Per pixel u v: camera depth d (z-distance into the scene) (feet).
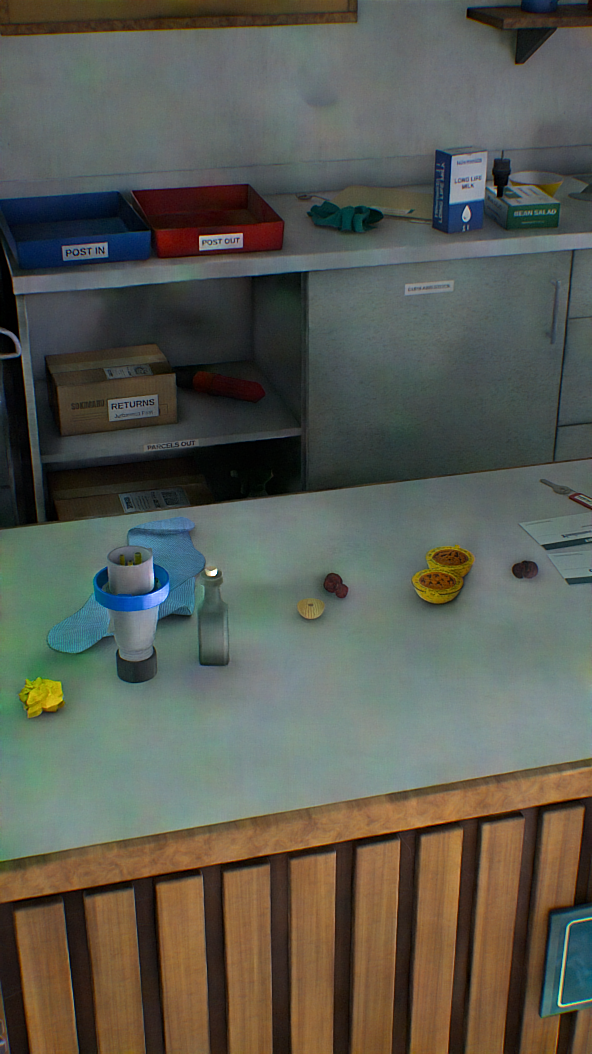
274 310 10.283
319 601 4.892
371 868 4.168
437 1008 4.525
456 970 4.520
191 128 10.329
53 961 4.003
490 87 10.795
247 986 4.253
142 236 9.012
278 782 4.047
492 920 4.407
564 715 4.347
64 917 3.947
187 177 10.434
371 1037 4.504
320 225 9.870
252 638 4.761
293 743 4.218
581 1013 4.727
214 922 4.148
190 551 5.294
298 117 10.504
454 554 5.146
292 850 4.101
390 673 4.563
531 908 4.453
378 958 4.349
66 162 10.201
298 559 5.269
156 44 9.994
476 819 4.241
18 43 9.746
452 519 5.568
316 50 10.314
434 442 10.206
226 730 4.280
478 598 5.002
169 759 4.148
